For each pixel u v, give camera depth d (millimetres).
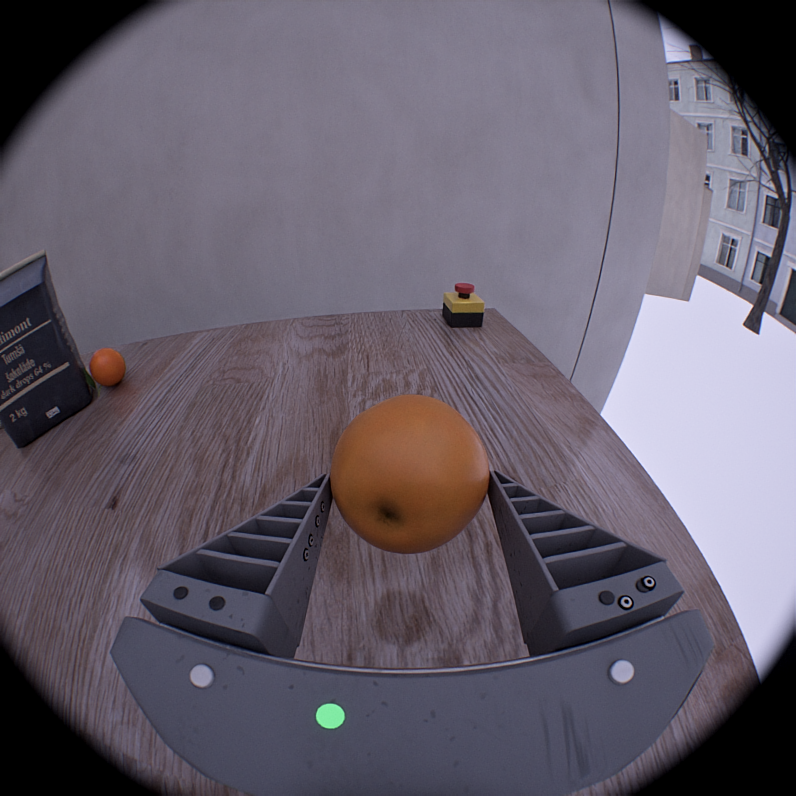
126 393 428
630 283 932
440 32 428
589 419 364
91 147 415
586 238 826
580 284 926
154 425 361
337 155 633
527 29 401
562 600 58
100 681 98
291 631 72
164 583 61
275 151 598
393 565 225
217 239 706
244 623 55
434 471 103
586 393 1236
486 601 196
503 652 162
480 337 562
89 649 116
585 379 1186
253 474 301
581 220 789
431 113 586
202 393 424
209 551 78
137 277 706
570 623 51
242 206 669
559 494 273
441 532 107
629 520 237
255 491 283
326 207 713
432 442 106
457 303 567
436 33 430
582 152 650
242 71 436
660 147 599
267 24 354
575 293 946
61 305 665
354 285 854
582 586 60
